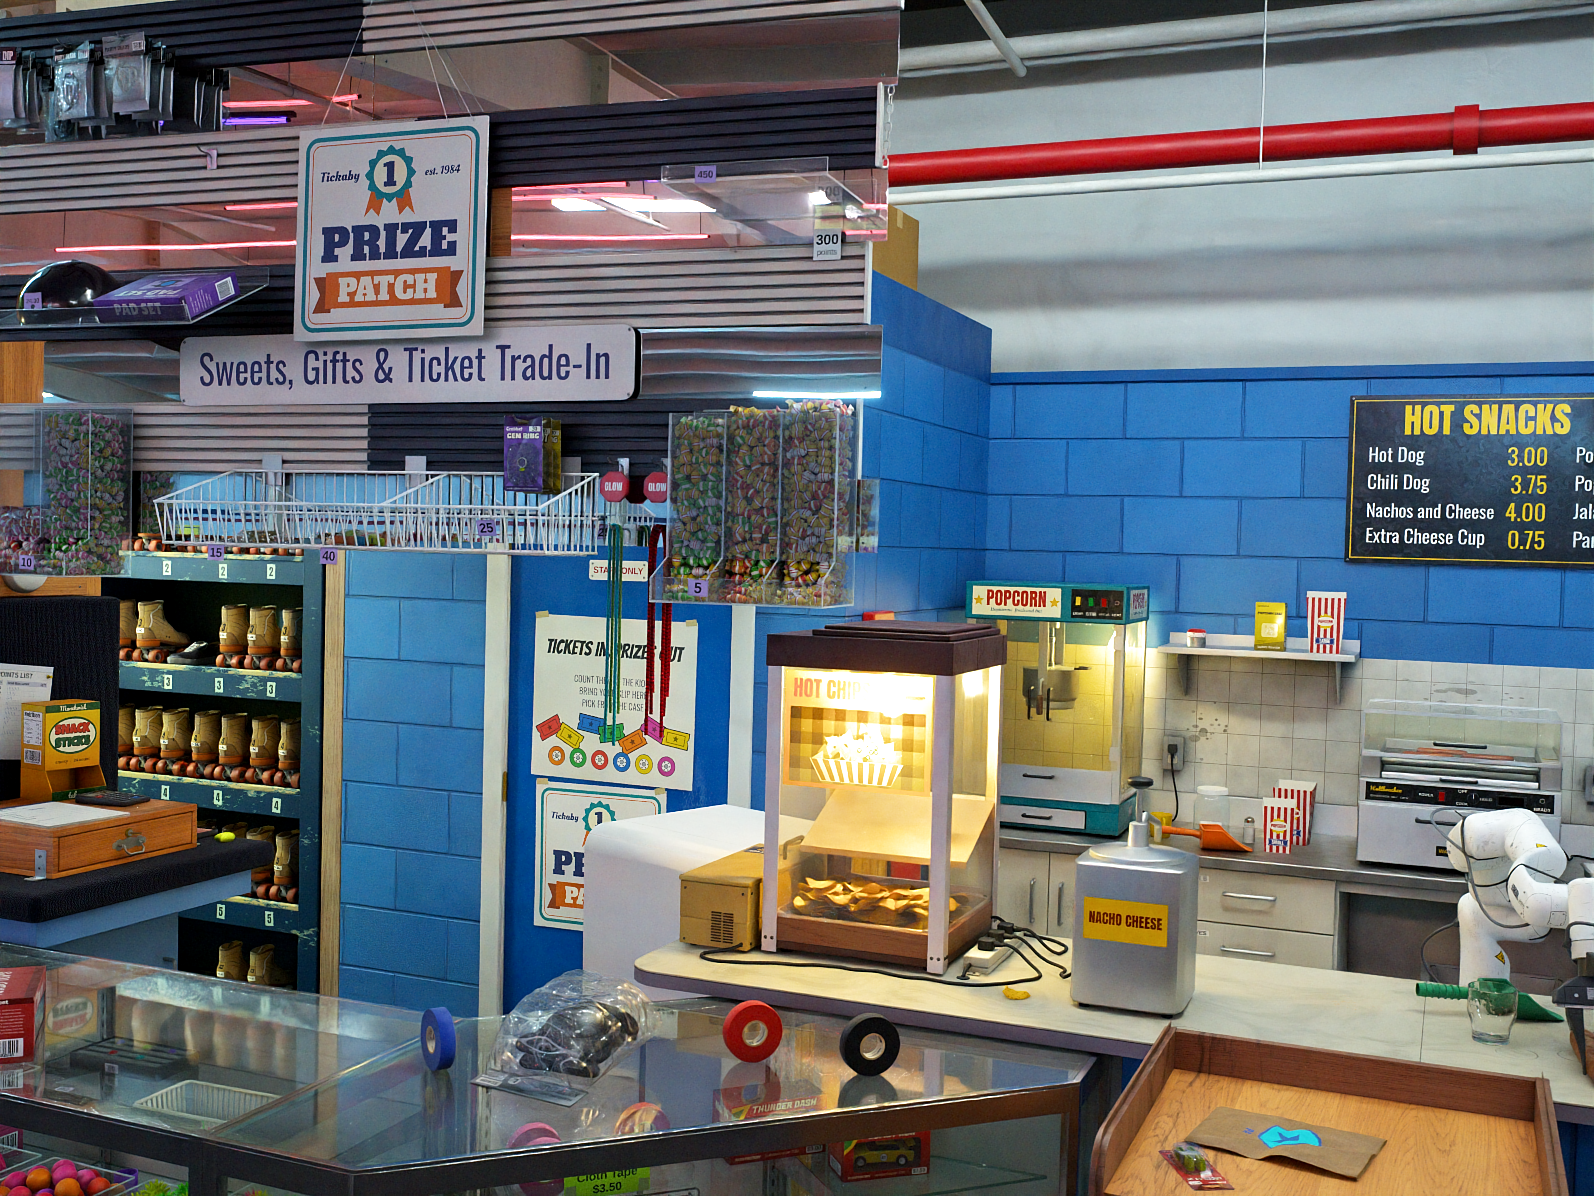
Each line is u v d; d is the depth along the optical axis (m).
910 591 5.020
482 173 3.234
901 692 3.080
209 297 3.281
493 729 4.942
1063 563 5.686
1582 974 2.581
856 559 4.561
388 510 3.101
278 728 5.785
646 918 3.845
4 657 3.910
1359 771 5.301
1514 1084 2.323
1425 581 5.217
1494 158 4.729
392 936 5.129
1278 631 5.184
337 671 5.192
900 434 4.876
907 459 4.946
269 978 5.446
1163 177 5.113
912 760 3.074
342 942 5.208
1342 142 4.977
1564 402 5.034
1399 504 5.231
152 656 5.559
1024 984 3.019
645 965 3.086
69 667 4.095
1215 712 5.481
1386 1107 2.359
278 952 5.806
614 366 3.183
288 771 5.341
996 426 5.772
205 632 5.909
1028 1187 2.922
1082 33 5.636
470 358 3.285
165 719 5.523
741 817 4.161
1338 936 4.819
